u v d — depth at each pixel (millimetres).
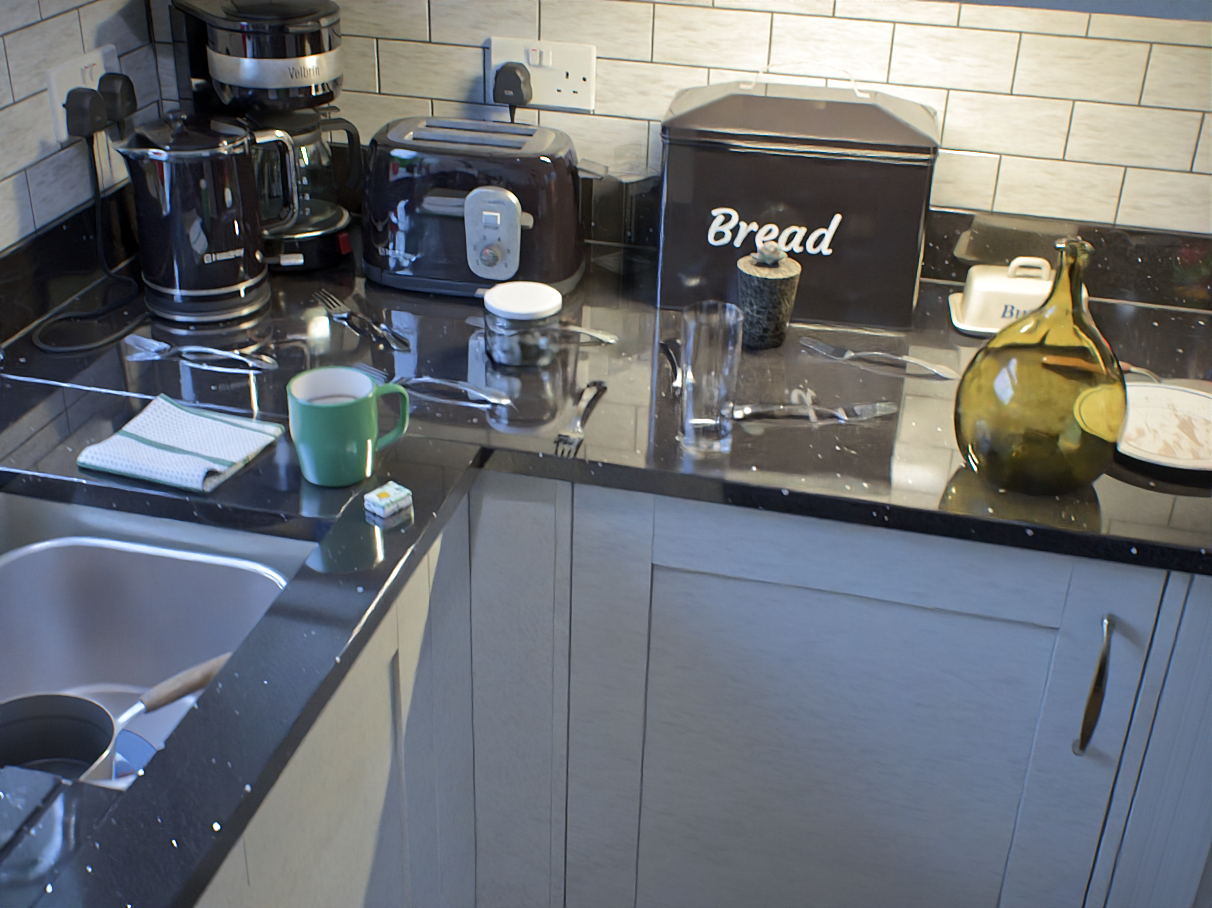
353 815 1395
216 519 1423
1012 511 1440
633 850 1779
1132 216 1872
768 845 1733
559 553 1599
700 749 1690
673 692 1661
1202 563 1395
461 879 1797
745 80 1909
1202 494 1481
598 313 1838
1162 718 1514
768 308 1723
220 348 1688
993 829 1643
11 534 1499
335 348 1726
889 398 1651
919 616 1536
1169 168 1833
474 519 1606
